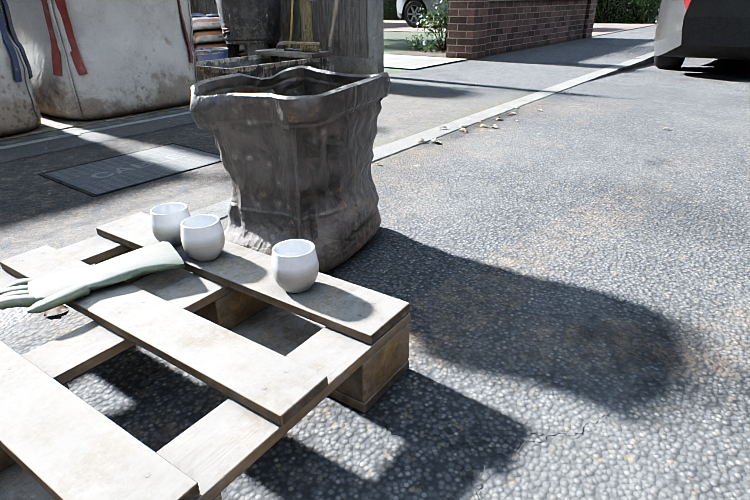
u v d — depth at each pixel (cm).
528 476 74.6
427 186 191.1
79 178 203.4
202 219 107.8
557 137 255.6
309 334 103.0
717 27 417.5
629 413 85.7
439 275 129.2
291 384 71.4
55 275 95.8
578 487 72.8
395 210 169.6
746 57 424.9
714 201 173.8
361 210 133.4
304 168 116.6
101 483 57.0
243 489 73.1
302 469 76.1
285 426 67.8
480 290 122.4
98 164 220.9
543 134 261.6
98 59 290.0
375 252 141.4
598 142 245.9
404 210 169.5
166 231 108.5
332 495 72.1
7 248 146.5
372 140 138.3
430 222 160.1
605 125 278.3
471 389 91.4
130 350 102.7
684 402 87.9
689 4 423.1
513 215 164.6
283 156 115.1
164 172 209.4
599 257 137.3
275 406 67.5
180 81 330.6
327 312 87.8
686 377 93.7
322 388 72.6
